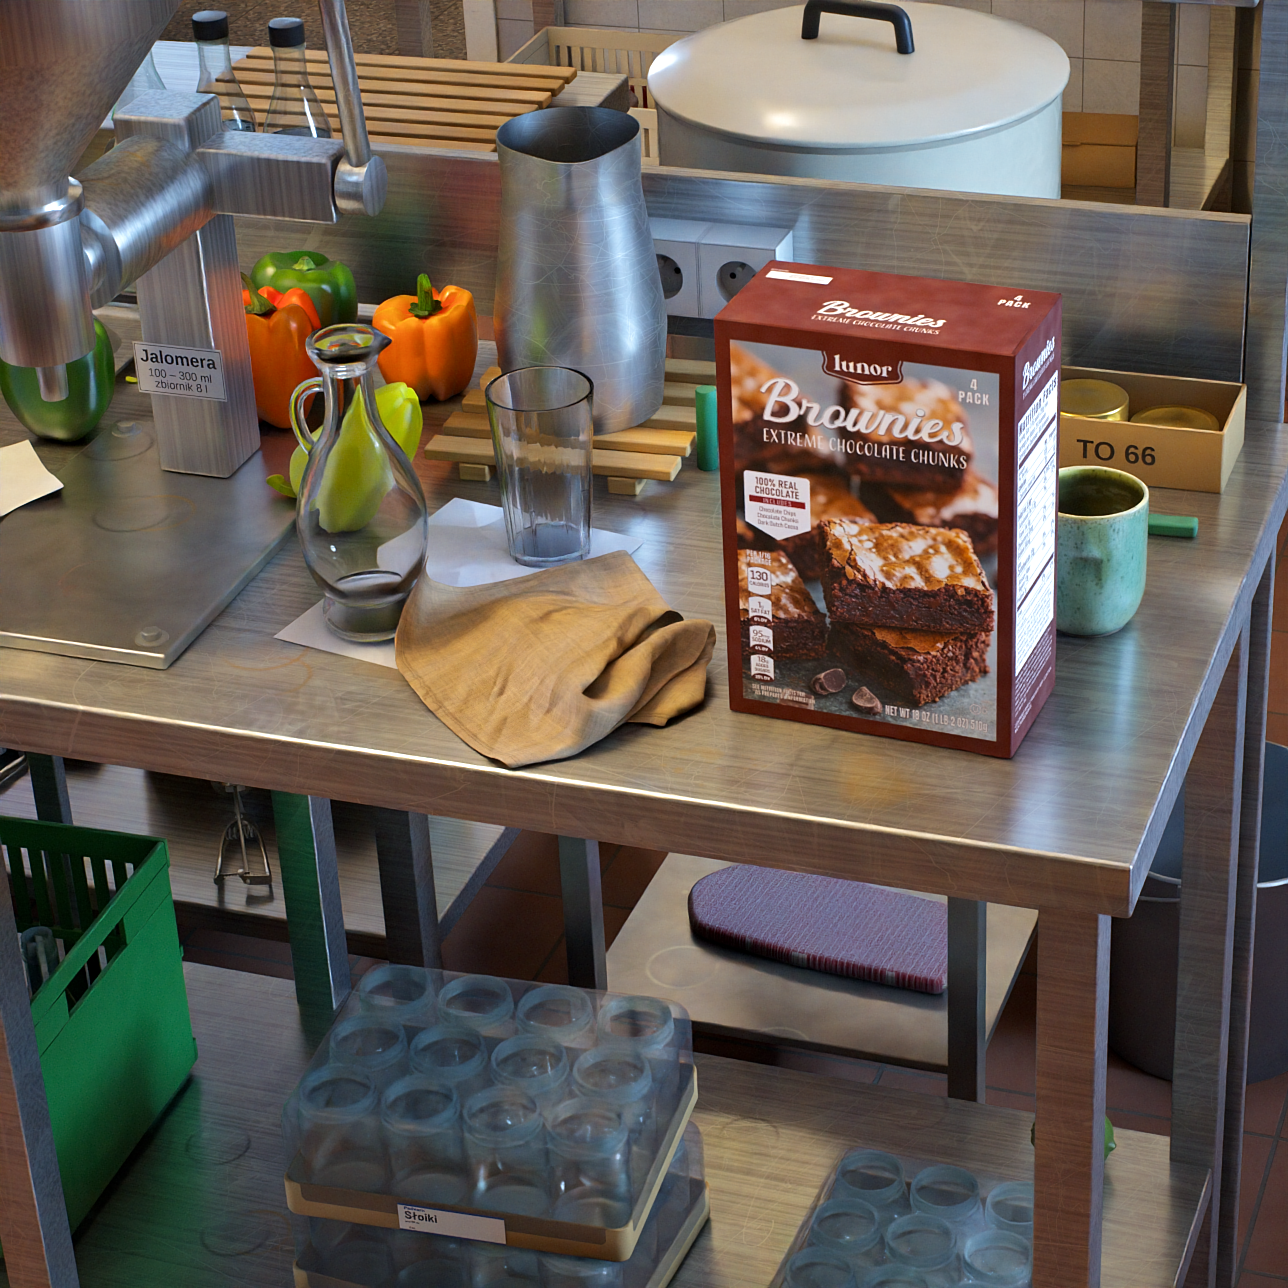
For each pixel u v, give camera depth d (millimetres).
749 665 2044
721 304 2483
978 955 2835
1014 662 1966
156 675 2147
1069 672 2090
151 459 2421
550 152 2392
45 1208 2460
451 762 2028
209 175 2268
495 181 2548
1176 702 2049
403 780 2046
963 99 2711
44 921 2856
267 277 2539
